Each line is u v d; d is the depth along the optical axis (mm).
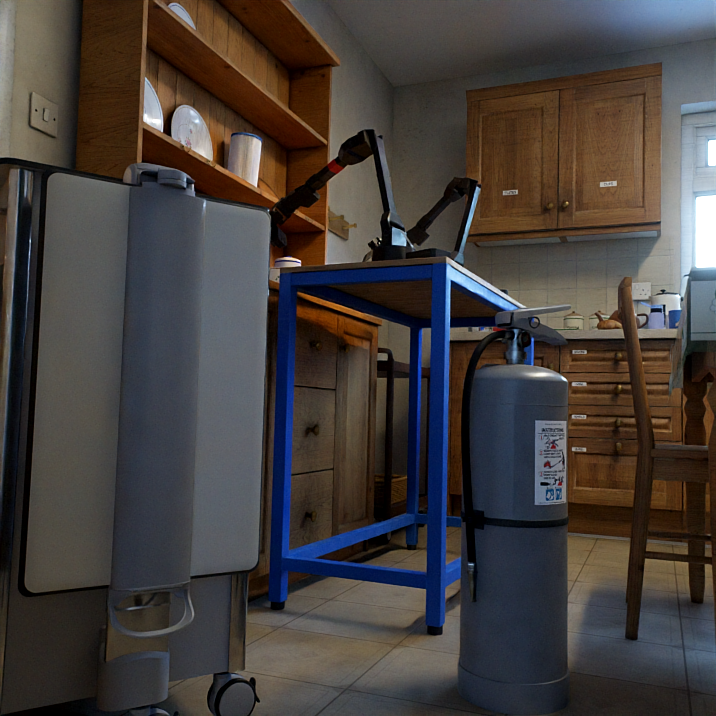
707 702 1424
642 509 1810
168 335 1093
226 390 1157
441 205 2693
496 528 1363
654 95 3569
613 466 3253
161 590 1089
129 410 1062
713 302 1090
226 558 1146
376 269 1918
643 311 3809
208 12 2538
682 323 1298
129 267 1075
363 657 1610
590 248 3929
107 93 1957
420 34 3810
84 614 1125
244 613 1262
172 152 2115
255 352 1187
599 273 3903
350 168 3800
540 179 3748
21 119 1841
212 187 2438
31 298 1102
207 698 1265
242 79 2427
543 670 1343
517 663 1337
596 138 3655
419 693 1414
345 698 1379
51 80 1932
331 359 2475
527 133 3783
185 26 2108
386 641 1726
